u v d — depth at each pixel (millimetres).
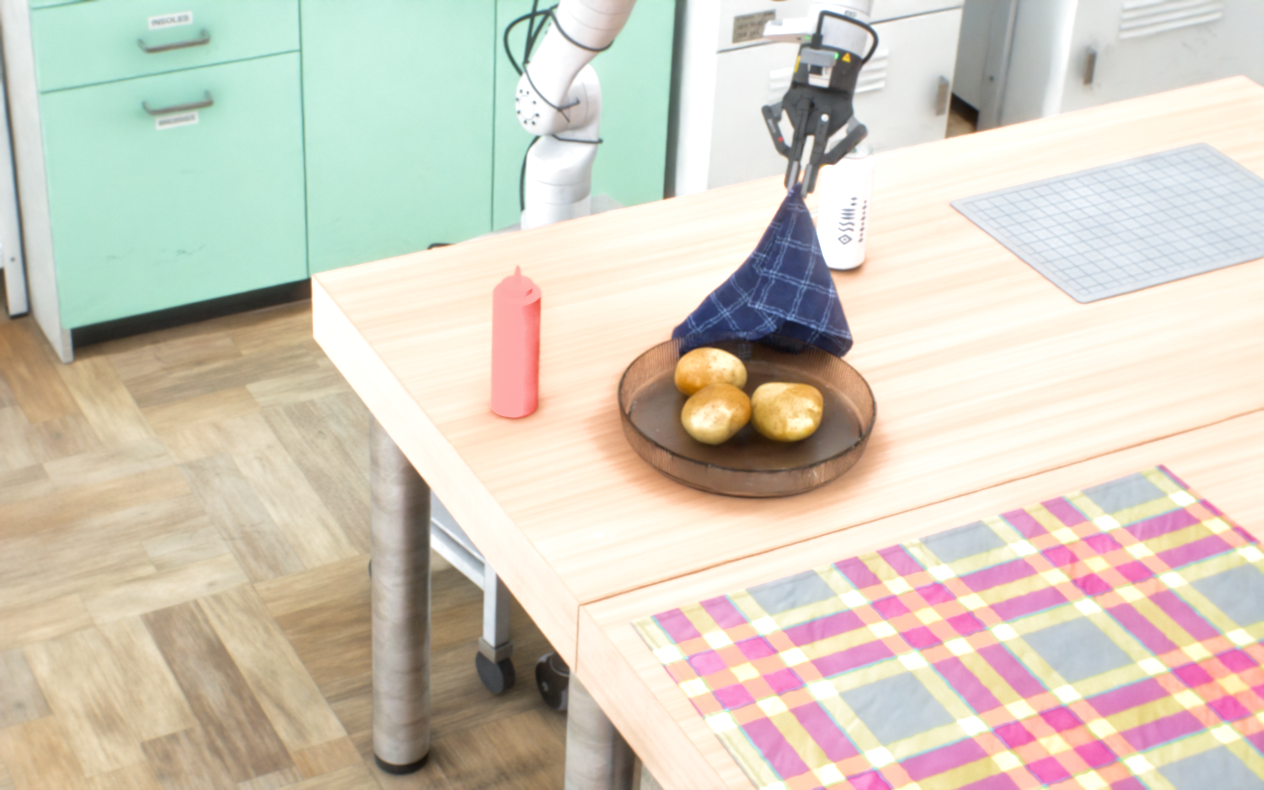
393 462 3131
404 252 4494
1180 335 3034
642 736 2442
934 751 2348
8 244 4325
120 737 3471
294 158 4276
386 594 3254
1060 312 3068
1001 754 2349
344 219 4393
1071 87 4951
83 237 4158
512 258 3120
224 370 4297
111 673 3589
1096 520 2686
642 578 2559
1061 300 3094
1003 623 2521
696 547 2610
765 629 2495
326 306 3038
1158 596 2574
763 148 4641
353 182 4361
